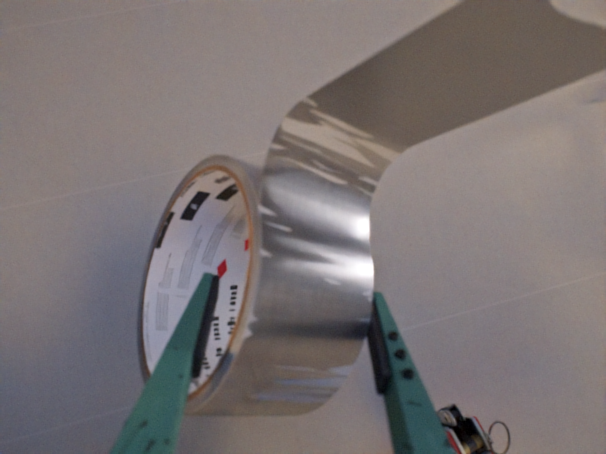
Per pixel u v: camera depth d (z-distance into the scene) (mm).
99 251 373
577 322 380
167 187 393
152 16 445
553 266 394
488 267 390
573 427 355
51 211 381
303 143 127
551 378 365
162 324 166
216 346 173
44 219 378
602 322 382
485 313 378
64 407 337
